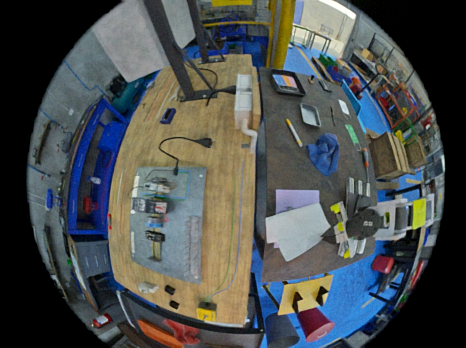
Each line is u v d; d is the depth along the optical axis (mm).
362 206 374
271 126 537
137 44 170
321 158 460
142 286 301
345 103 576
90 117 707
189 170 420
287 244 341
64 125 474
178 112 515
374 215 137
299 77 632
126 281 335
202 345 267
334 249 396
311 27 3538
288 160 497
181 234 371
